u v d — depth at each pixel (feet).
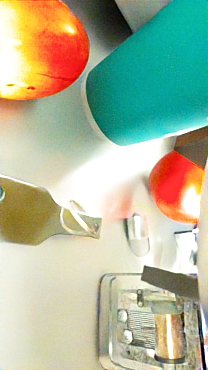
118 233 0.620
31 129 0.483
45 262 0.445
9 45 0.321
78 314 0.476
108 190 0.626
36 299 0.417
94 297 0.516
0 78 0.340
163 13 0.478
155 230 0.760
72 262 0.492
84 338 0.475
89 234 0.506
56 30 0.359
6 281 0.386
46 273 0.442
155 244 0.743
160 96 0.495
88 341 0.481
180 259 0.845
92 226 0.514
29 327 0.398
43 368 0.402
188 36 0.427
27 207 0.417
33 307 0.410
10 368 0.364
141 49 0.495
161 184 0.672
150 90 0.499
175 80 0.464
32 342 0.397
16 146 0.450
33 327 0.403
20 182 0.413
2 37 0.315
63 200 0.507
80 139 0.586
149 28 0.493
